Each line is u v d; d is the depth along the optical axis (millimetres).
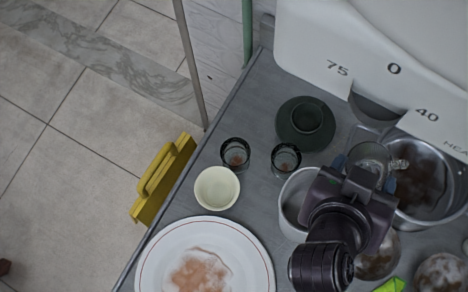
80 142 2031
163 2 2213
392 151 1036
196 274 958
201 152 1055
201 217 976
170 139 2021
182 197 1028
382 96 286
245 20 1050
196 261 966
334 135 1056
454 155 300
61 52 2157
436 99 259
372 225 547
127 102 2076
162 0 2216
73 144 2030
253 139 1059
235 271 960
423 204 1001
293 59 304
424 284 956
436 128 284
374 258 976
